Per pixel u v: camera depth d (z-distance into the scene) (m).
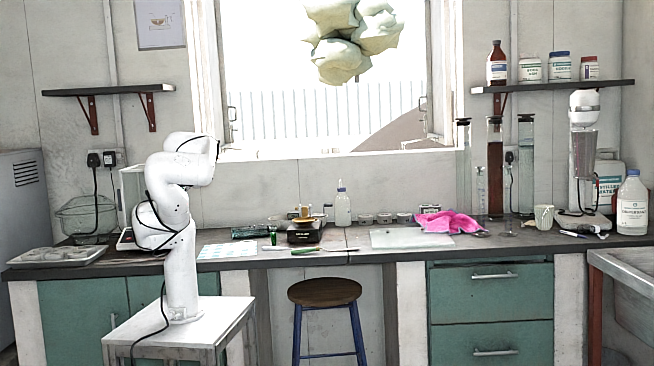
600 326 1.870
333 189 2.489
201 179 1.418
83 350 2.000
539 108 2.439
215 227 2.513
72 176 2.482
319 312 2.567
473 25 2.391
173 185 1.458
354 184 2.486
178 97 2.434
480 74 2.419
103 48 2.406
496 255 1.934
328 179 2.483
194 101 2.462
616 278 1.683
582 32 2.394
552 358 2.001
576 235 2.010
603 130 2.451
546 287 1.965
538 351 1.998
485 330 1.987
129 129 2.454
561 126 2.449
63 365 2.008
